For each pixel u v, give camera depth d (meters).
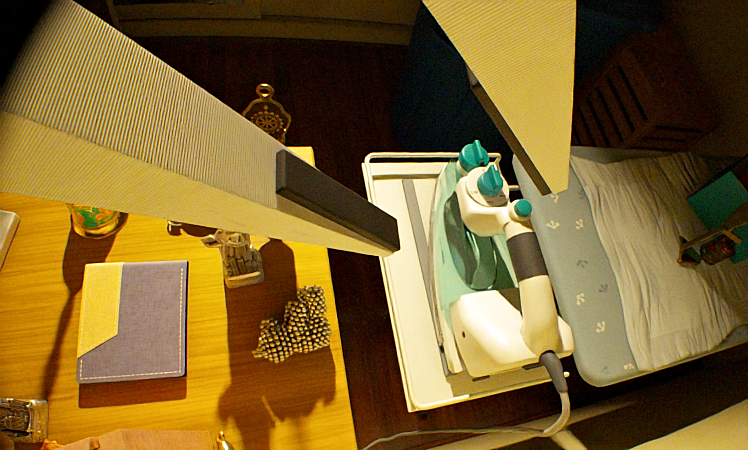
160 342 0.352
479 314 0.416
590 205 0.621
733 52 1.356
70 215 0.373
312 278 0.429
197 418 0.351
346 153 1.563
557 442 0.789
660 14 1.032
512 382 0.498
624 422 0.820
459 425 1.317
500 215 0.401
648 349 0.552
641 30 1.412
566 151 0.058
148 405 0.342
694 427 0.581
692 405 0.785
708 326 0.604
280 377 0.385
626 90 1.382
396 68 1.803
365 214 0.078
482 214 0.421
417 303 0.499
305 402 0.384
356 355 1.301
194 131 0.050
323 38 1.736
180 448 0.247
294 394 0.383
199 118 0.051
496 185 0.426
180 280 0.376
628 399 1.244
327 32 1.711
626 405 1.102
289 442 0.367
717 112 1.366
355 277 1.394
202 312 0.384
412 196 0.545
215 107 0.054
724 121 1.441
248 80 1.553
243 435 0.358
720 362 1.563
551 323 0.369
